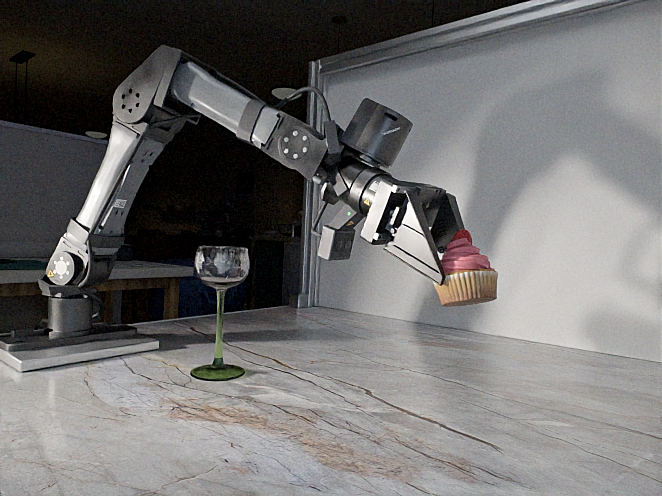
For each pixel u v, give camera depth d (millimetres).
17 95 6102
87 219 684
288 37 3969
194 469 369
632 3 829
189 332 875
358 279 1205
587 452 431
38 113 7027
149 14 3658
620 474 391
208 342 801
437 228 549
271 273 3412
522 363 751
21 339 664
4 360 630
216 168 8407
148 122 652
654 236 806
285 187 6421
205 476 359
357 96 1219
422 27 3677
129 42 4220
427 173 1085
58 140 2181
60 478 347
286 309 1204
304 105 5988
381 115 554
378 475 372
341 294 1239
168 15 3661
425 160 1089
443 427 475
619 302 837
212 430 444
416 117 1107
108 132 8186
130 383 569
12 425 436
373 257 1177
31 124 7810
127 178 680
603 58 861
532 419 508
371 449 418
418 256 490
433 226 553
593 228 866
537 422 500
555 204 908
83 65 4869
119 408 488
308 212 1279
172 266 1937
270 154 598
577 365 753
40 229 2138
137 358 682
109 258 727
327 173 611
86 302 716
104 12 3657
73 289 689
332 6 3407
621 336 834
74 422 448
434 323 1066
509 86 969
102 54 4539
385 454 409
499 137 980
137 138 656
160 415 474
